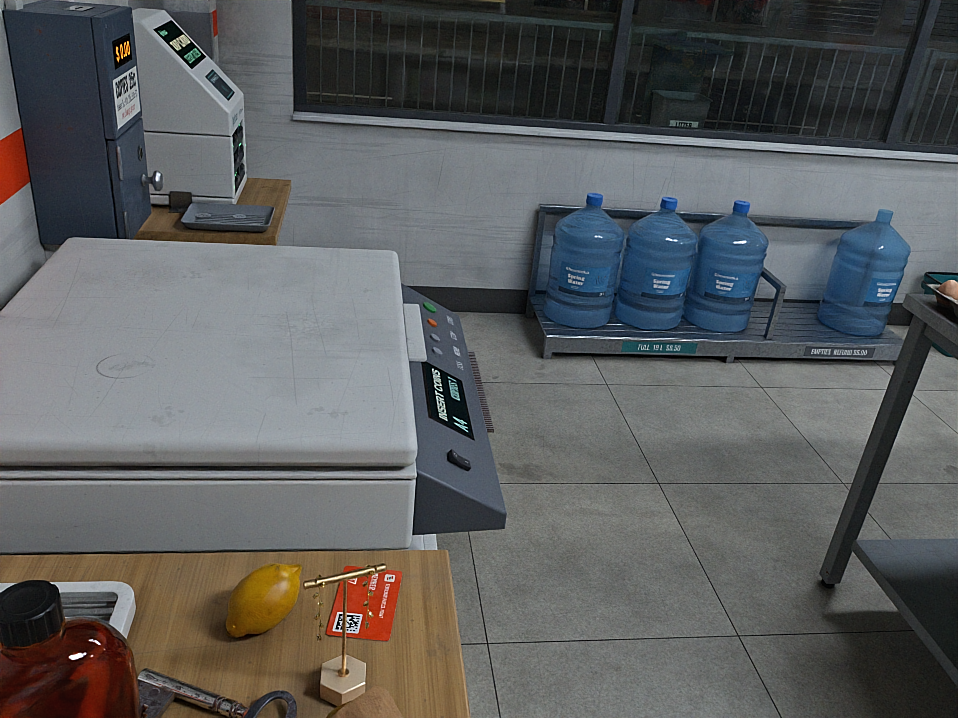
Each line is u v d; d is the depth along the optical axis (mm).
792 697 1793
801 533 2313
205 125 1543
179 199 1599
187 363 926
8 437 774
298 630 693
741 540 2261
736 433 2767
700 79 4926
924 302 1754
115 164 1245
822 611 2041
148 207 1427
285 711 622
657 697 1761
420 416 971
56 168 1236
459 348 1234
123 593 677
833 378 3203
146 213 1414
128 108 1288
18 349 919
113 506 815
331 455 818
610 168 3234
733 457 2633
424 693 647
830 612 2040
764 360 3292
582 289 3083
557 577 2064
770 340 3225
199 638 676
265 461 812
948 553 1984
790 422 2866
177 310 1043
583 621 1938
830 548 2088
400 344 1016
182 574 738
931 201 3474
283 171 3084
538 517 2271
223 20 2819
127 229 1291
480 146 3131
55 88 1184
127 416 821
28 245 1241
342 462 824
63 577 722
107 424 805
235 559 761
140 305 1046
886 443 1909
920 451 2771
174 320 1018
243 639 679
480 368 3015
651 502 2379
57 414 813
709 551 2207
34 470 792
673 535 2254
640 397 2929
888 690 1835
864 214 3464
